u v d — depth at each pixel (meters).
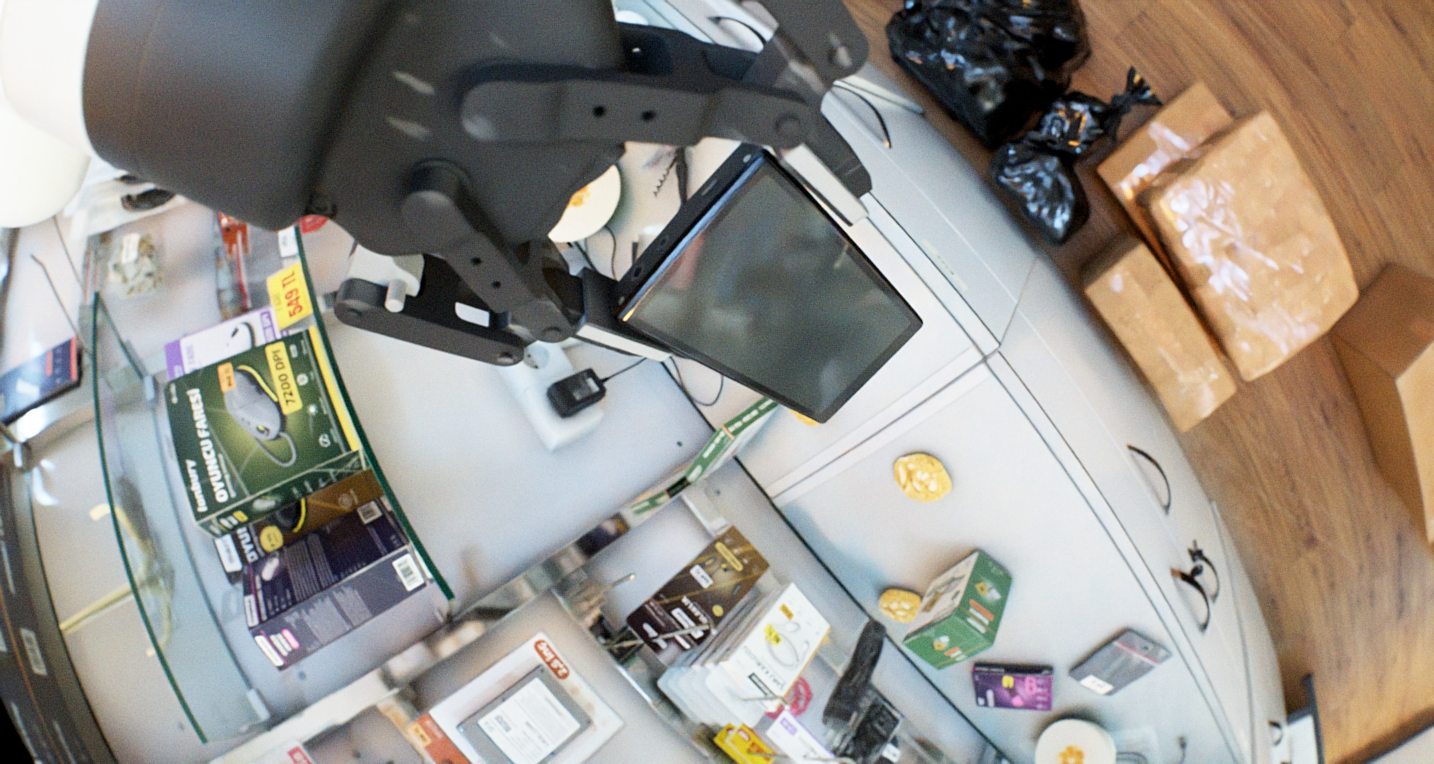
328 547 0.271
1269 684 0.648
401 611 0.347
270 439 0.239
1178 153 0.854
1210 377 0.813
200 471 0.180
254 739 0.145
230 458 0.205
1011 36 0.862
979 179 1.175
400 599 0.282
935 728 0.617
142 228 0.259
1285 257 0.618
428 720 0.237
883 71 1.323
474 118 0.066
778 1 0.072
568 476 0.563
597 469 0.594
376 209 0.078
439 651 0.330
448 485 0.459
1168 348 0.859
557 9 0.062
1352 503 0.783
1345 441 0.795
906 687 0.645
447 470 0.468
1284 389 0.916
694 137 0.088
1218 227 0.691
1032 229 1.246
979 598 0.462
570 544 0.486
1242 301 0.690
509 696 0.287
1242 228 0.664
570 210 0.619
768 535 0.691
